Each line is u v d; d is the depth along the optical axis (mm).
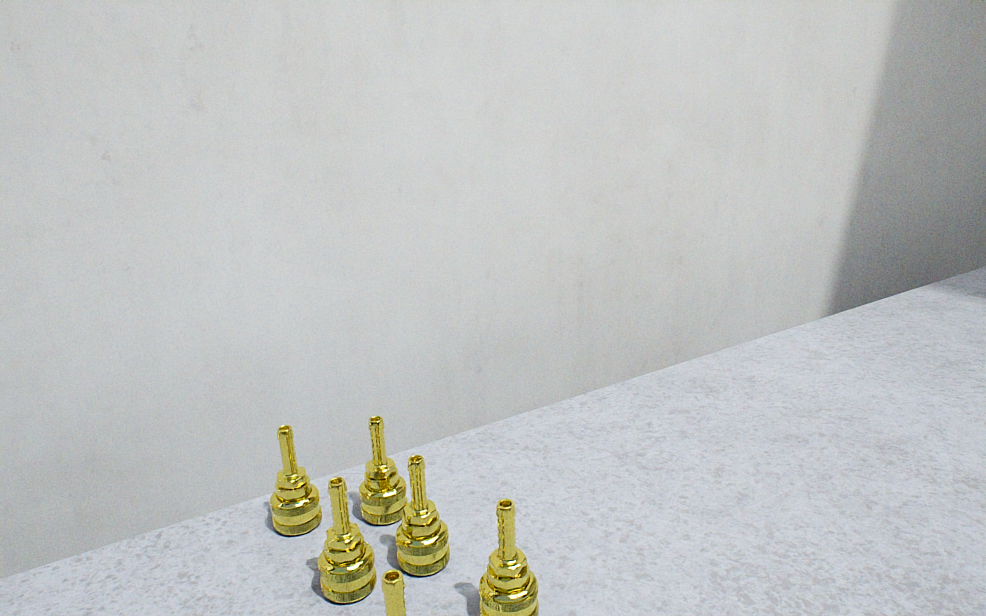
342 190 657
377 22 631
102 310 585
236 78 587
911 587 424
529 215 764
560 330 828
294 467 490
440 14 657
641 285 872
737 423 619
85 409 599
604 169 797
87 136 547
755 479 538
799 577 436
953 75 1067
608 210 815
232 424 665
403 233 698
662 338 915
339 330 693
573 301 826
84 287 574
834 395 661
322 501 533
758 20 850
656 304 893
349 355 705
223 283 627
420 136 680
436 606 426
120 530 641
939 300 892
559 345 834
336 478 422
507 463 573
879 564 444
